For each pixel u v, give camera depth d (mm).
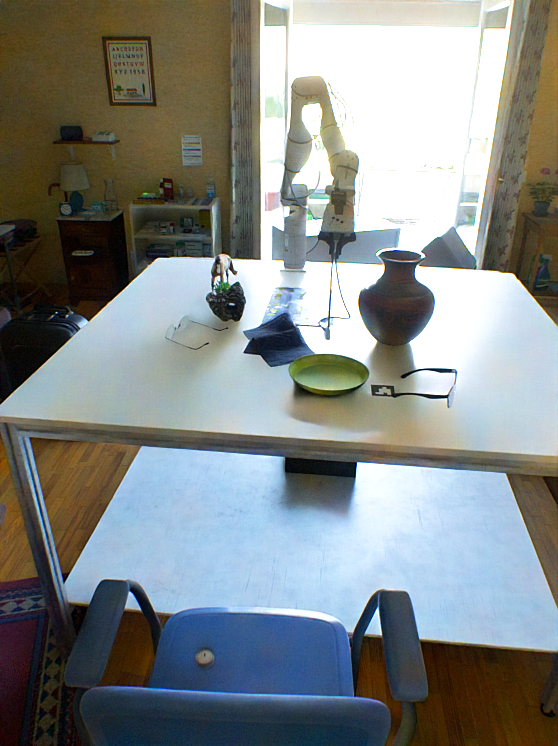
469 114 3824
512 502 2054
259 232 3724
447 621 1594
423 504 2041
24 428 1321
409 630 1049
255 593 1678
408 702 961
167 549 1832
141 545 1846
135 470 2200
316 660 1188
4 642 1764
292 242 2228
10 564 2064
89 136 4140
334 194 1576
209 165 4185
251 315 1850
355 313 1877
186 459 2269
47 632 1801
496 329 1771
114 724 782
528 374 1499
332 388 1408
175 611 1616
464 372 1505
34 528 1469
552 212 4181
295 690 1129
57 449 2714
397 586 1706
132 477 2161
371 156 6725
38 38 3859
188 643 1221
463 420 1292
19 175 4300
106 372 1483
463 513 2000
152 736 787
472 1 3644
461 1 3649
